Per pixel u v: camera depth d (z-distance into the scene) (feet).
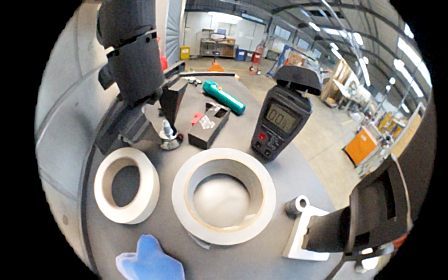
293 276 0.178
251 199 0.463
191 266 0.206
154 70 0.271
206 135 0.588
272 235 0.355
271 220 0.409
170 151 0.562
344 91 10.095
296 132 0.441
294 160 0.684
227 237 0.242
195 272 0.188
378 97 17.954
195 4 13.393
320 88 0.317
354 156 5.068
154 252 0.168
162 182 0.437
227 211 0.418
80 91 0.258
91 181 0.249
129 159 0.398
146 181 0.350
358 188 0.174
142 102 0.312
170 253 0.224
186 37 12.867
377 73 15.432
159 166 0.486
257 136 0.611
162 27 1.569
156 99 0.347
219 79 1.373
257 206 0.366
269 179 0.408
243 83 9.787
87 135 0.382
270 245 0.319
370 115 9.879
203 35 13.405
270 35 24.549
